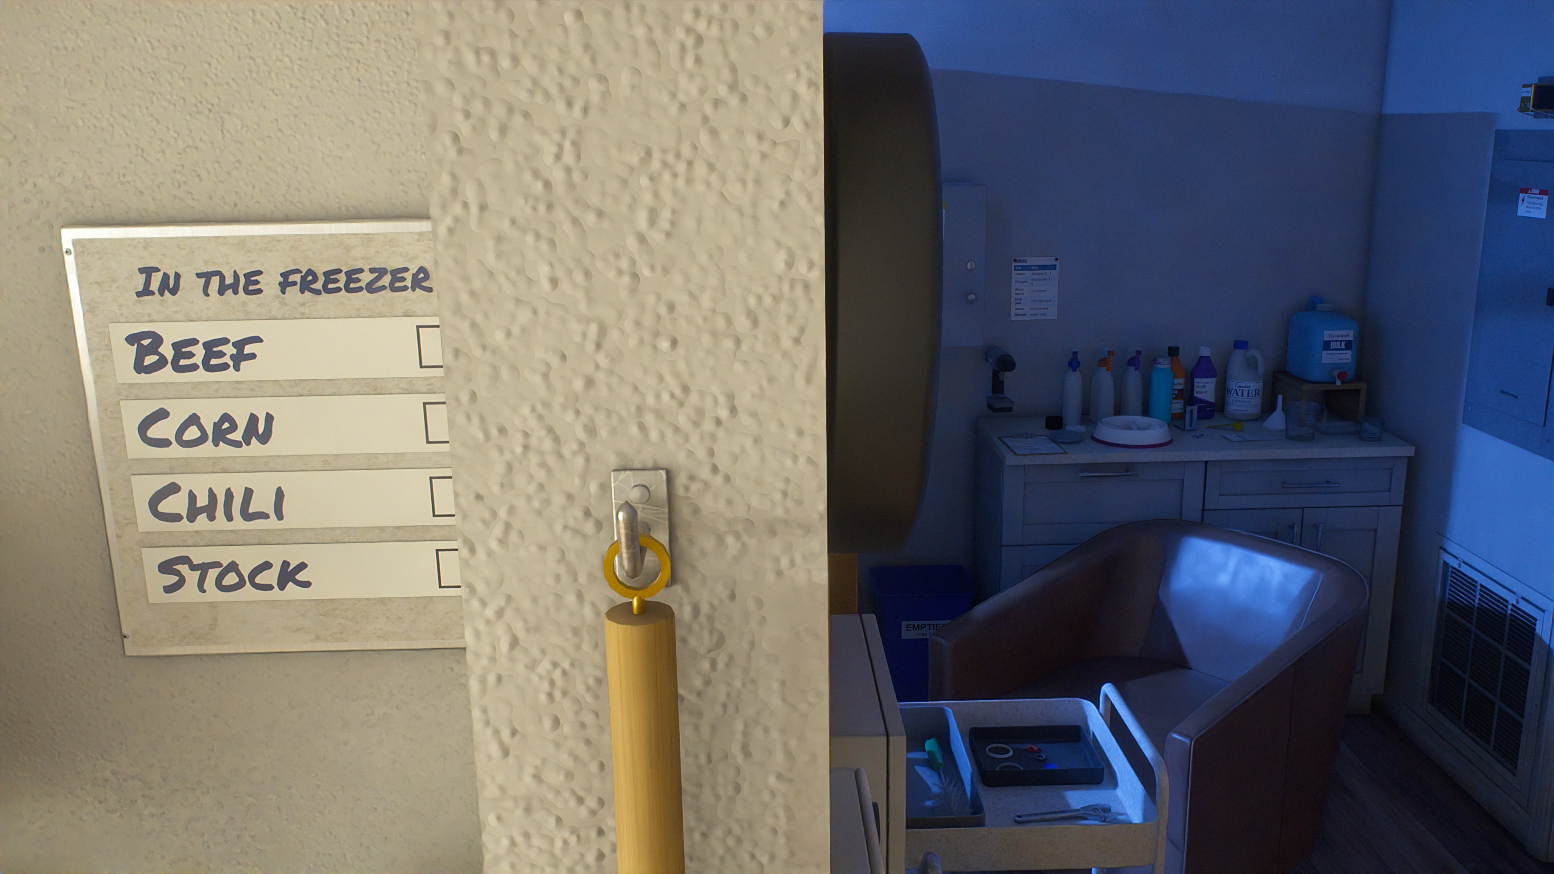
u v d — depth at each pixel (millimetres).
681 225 391
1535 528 3247
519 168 386
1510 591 3364
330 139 993
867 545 471
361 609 1069
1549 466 3184
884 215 404
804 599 422
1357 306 4136
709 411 406
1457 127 3564
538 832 441
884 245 403
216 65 978
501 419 405
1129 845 1773
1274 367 4180
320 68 980
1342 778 3659
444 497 1045
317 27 973
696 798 438
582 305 397
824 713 432
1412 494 3854
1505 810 3388
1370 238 4079
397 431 1031
